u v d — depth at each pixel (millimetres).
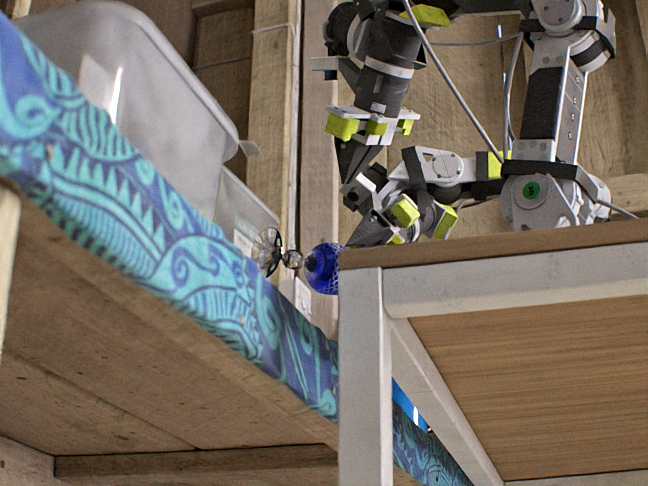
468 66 2373
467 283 678
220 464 1086
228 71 2597
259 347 678
